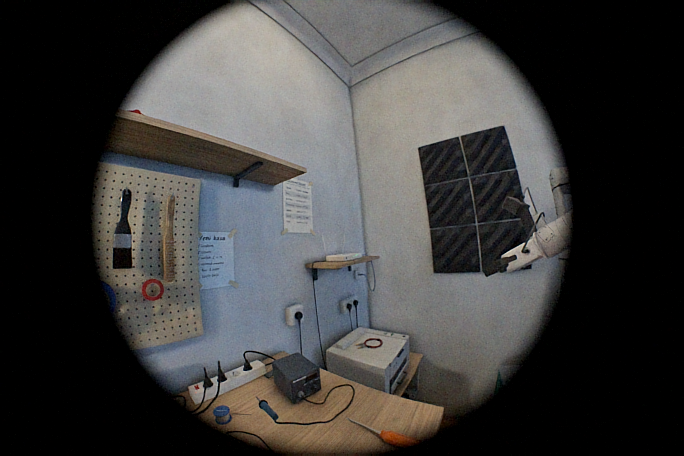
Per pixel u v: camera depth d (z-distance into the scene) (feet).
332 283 3.890
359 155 5.472
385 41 4.441
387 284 4.690
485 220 3.418
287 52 3.643
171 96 1.846
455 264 3.673
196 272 1.884
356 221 4.984
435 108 4.176
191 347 1.745
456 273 3.739
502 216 3.207
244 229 2.546
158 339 1.432
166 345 1.545
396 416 1.298
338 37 4.332
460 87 3.784
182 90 1.954
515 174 3.062
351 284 4.435
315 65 4.460
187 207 1.896
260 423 1.258
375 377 2.459
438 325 3.834
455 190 3.800
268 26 3.230
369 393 1.664
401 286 4.466
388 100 4.978
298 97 3.775
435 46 4.093
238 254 2.427
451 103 3.934
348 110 5.542
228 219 2.380
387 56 4.839
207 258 2.091
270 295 2.717
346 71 5.469
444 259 3.827
